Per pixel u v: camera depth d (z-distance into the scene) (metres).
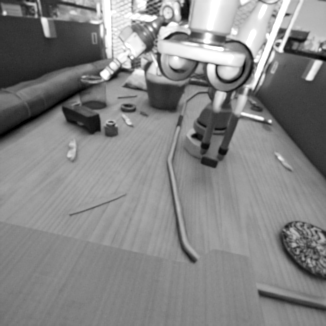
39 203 0.381
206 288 0.196
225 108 0.514
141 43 0.437
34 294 0.174
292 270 0.332
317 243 0.365
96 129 0.633
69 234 0.335
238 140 0.729
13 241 0.211
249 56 0.140
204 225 0.387
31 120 0.657
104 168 0.495
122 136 0.643
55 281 0.185
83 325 0.161
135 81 1.101
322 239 0.374
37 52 0.802
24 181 0.424
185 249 0.329
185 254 0.332
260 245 0.365
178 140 0.668
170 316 0.173
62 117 0.704
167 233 0.362
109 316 0.168
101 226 0.356
